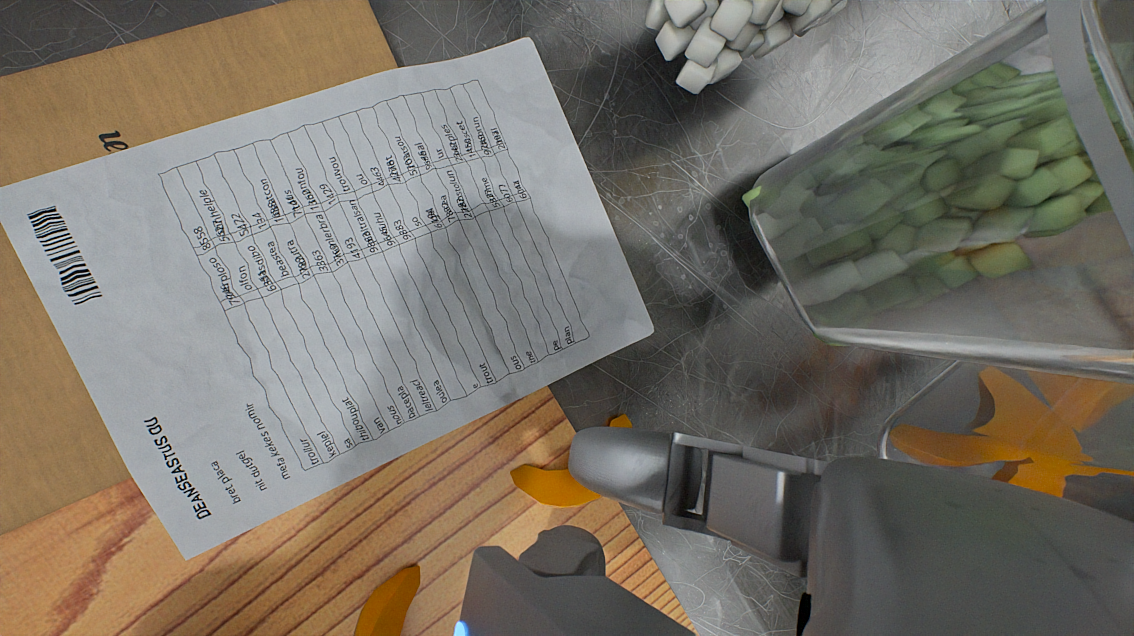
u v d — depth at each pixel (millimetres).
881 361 221
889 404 221
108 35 155
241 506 157
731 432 202
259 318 157
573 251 188
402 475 170
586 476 128
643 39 198
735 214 205
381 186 167
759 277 207
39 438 143
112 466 147
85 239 147
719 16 131
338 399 162
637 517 191
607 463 125
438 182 171
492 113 182
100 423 146
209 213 154
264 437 157
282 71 161
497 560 74
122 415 147
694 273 200
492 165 180
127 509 151
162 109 153
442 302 170
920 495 52
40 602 145
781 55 213
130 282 149
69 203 146
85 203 147
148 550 152
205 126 155
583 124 191
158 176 151
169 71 154
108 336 147
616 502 188
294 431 159
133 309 149
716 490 110
